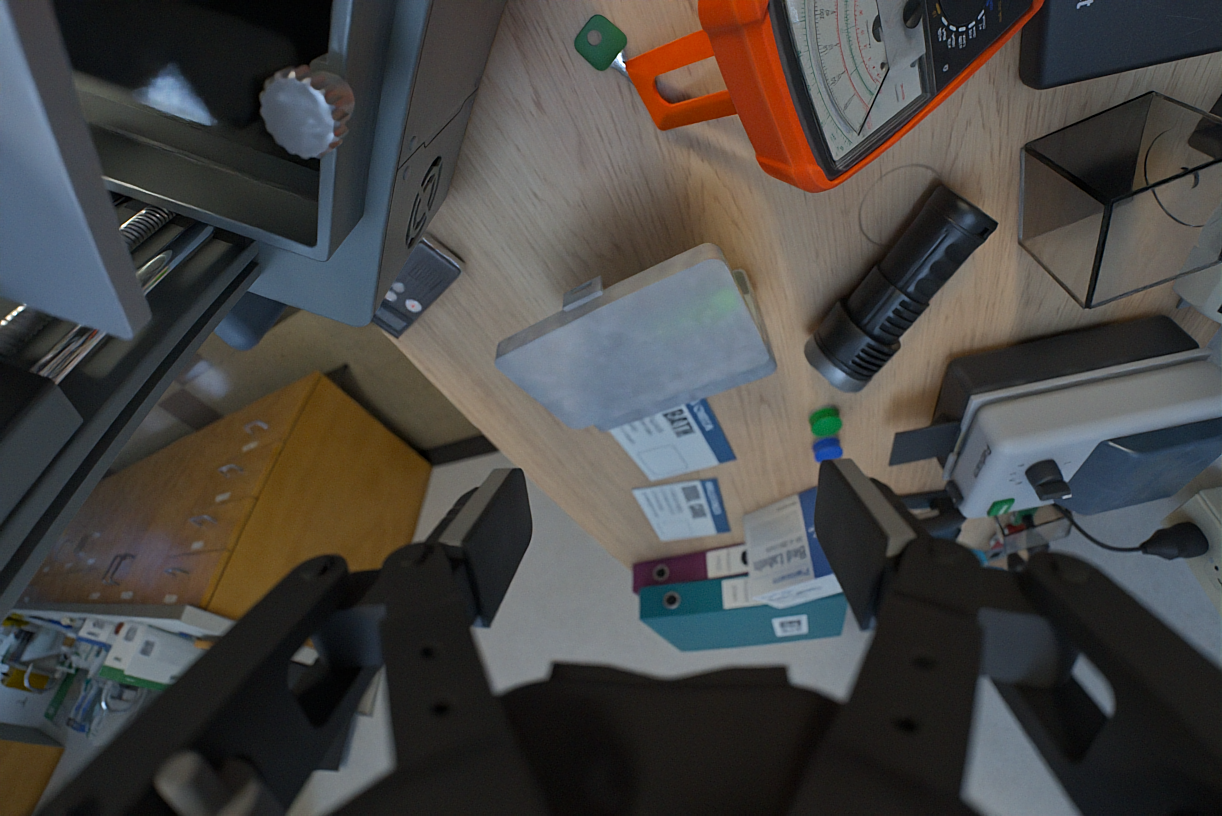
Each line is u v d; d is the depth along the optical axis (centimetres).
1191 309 28.4
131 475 185.6
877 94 14.6
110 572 127.0
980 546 66.5
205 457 142.1
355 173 12.8
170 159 12.5
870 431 43.8
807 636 72.4
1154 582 42.6
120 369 11.0
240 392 161.4
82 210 5.4
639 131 23.9
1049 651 5.5
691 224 28.4
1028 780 58.0
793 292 31.8
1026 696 5.7
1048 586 5.4
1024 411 29.2
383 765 108.5
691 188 26.4
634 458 48.9
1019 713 5.7
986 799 59.2
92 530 168.6
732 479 51.8
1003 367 31.9
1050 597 5.3
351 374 150.8
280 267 17.0
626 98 22.5
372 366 147.3
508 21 19.7
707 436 45.3
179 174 12.3
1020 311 30.8
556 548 129.9
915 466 48.5
